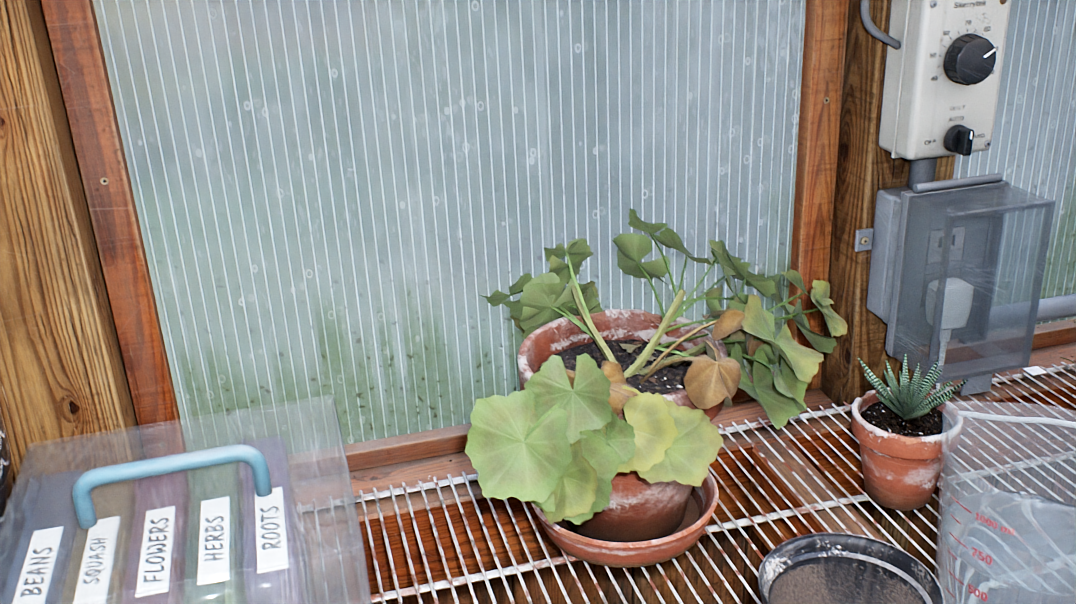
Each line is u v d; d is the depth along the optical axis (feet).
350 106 2.736
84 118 2.518
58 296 2.504
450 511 2.884
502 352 3.135
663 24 2.873
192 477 2.184
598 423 2.169
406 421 3.140
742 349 2.632
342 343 2.988
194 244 2.768
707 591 3.813
